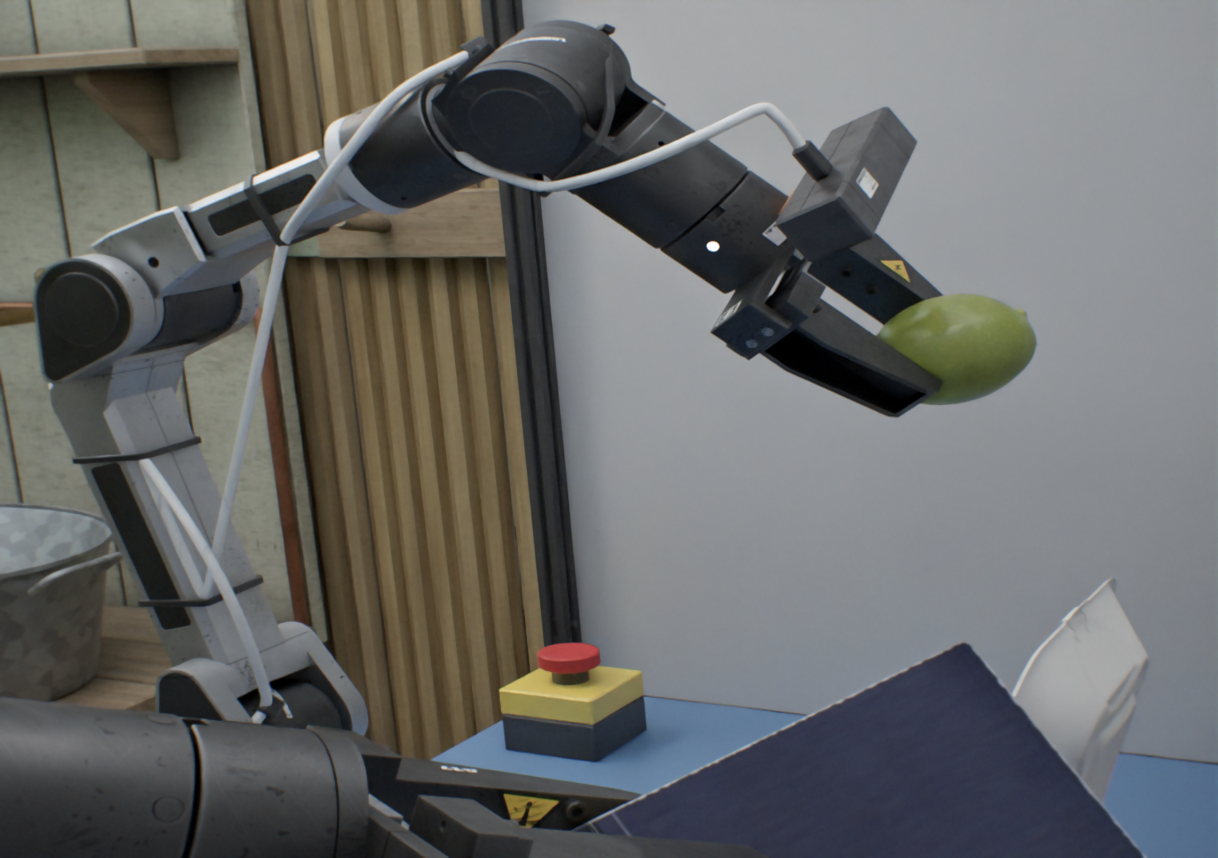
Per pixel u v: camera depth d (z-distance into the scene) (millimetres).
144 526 961
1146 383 1138
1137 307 1128
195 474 984
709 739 1274
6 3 1991
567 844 422
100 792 388
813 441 1253
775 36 1188
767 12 1187
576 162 794
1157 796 1136
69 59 1800
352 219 1808
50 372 935
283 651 997
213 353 1994
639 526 1335
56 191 2032
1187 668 1174
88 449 964
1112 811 1117
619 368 1307
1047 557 1198
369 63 1881
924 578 1242
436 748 2072
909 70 1154
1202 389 1123
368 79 1884
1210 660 1166
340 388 2000
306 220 870
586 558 1363
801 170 1205
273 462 1975
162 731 407
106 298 903
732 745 1260
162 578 965
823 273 874
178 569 960
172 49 1791
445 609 2014
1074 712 806
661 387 1296
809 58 1182
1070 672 816
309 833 405
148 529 960
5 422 2161
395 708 2088
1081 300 1143
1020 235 1149
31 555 2011
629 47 1238
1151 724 1195
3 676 1760
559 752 1252
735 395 1271
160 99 1914
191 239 895
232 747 411
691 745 1264
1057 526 1189
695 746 1262
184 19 1893
